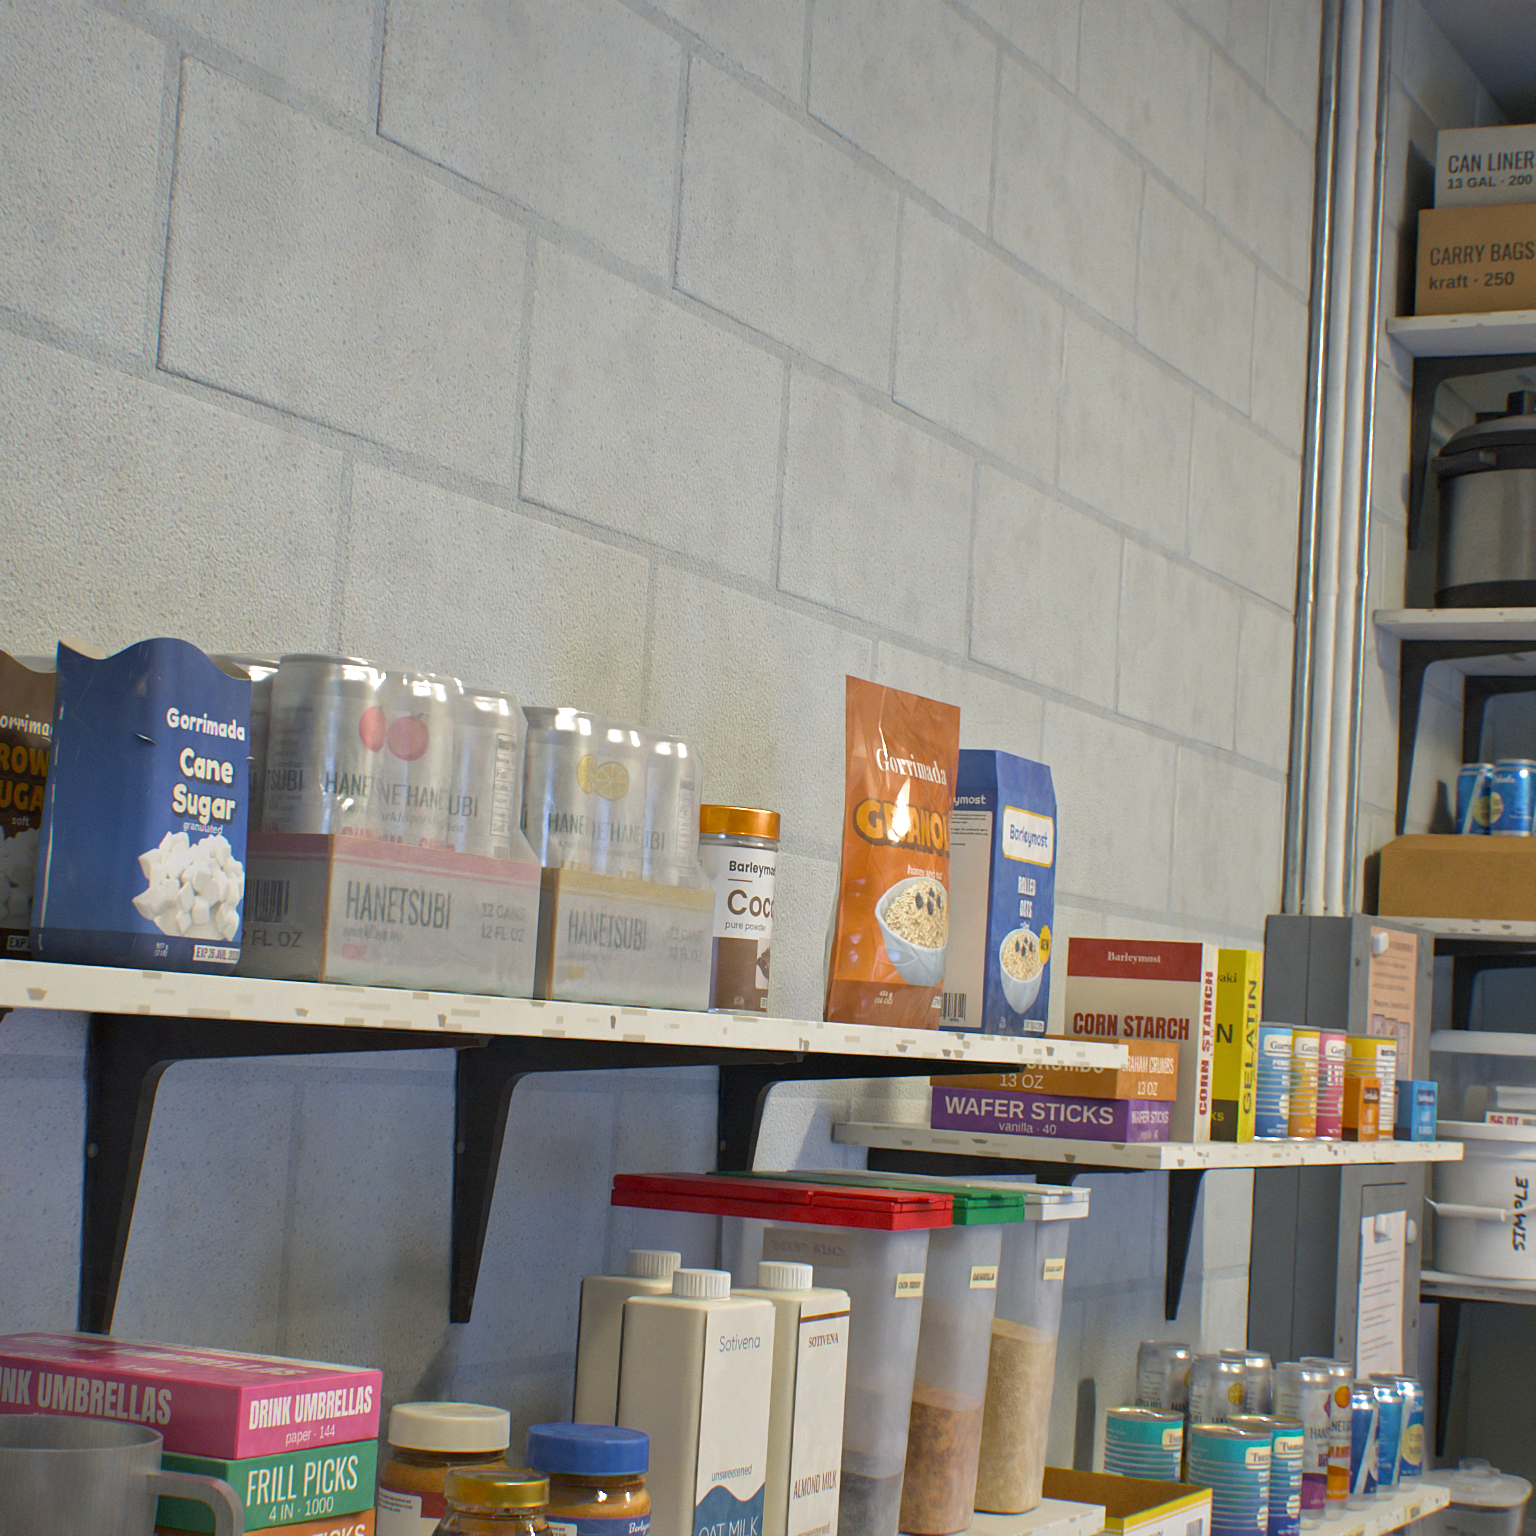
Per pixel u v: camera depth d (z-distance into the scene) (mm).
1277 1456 2831
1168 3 3303
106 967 1251
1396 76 4137
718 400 2368
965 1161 2604
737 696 2404
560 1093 2165
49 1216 1669
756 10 2416
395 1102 1974
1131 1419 2840
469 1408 1803
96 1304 1696
